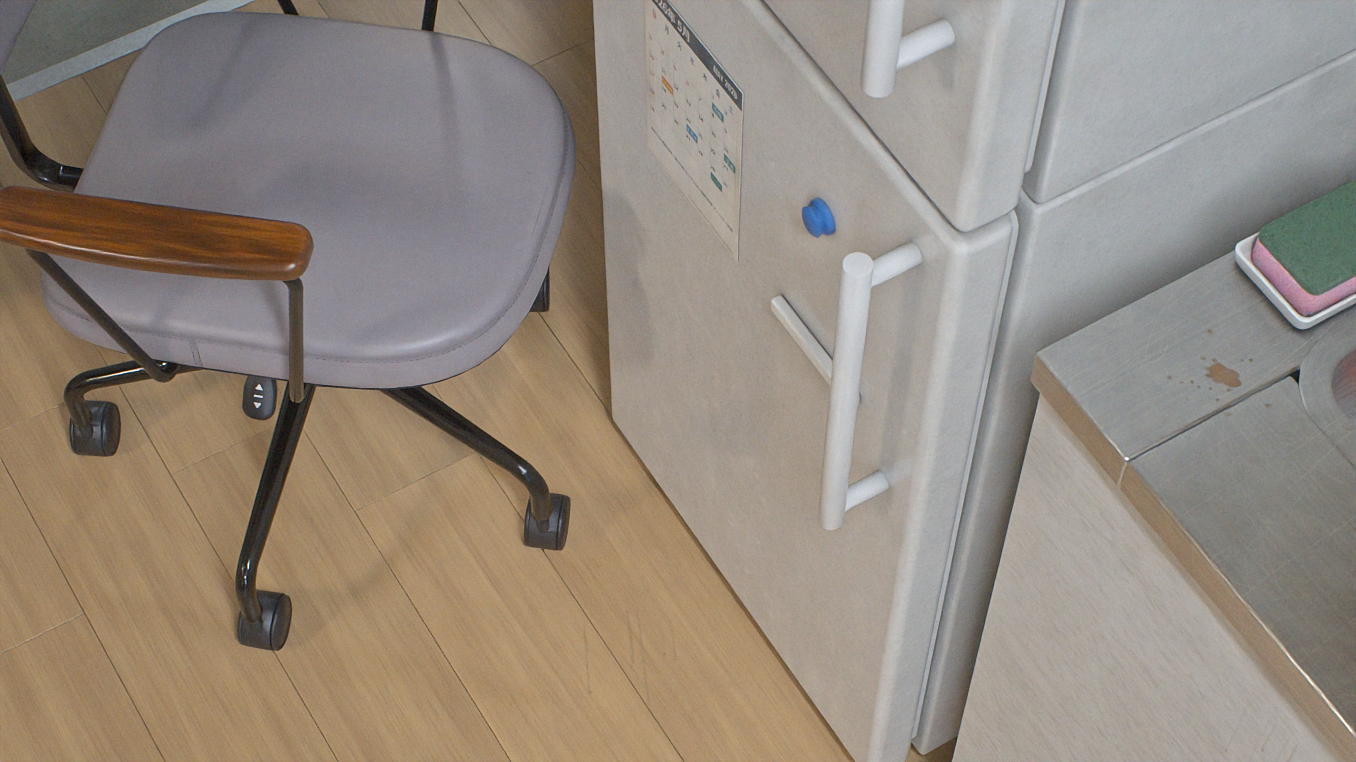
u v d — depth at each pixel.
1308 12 1.553
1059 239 1.612
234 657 2.413
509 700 2.388
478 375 2.596
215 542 2.483
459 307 2.047
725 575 2.401
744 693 2.394
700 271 2.029
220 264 1.830
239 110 2.176
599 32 1.974
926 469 1.794
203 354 2.072
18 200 1.872
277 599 2.382
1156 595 1.611
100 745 2.360
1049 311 1.691
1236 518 1.508
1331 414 1.548
